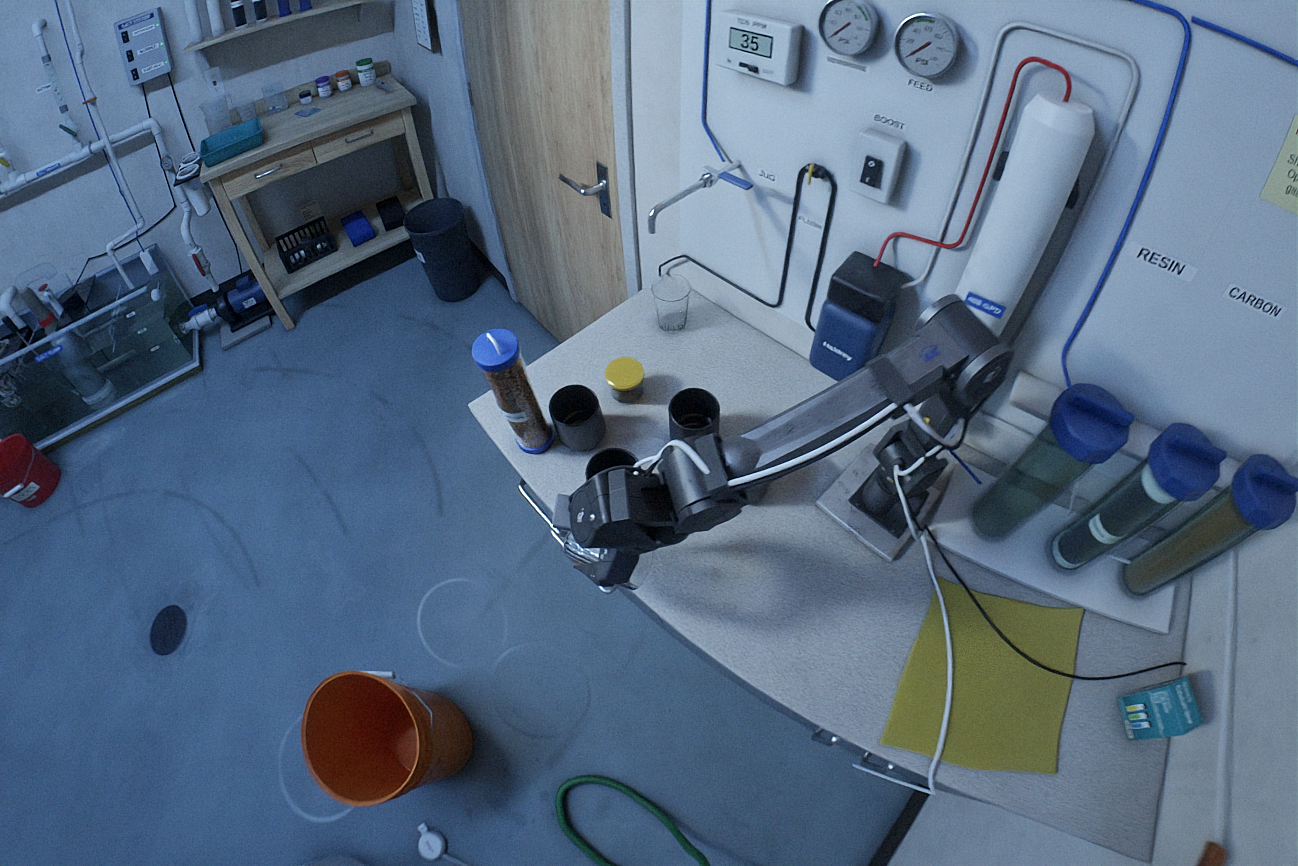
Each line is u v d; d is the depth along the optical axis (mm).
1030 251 452
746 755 591
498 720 572
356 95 1849
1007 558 488
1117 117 414
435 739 387
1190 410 416
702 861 265
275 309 1482
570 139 1155
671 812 427
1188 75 350
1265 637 166
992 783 196
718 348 880
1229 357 371
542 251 1562
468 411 1473
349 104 1750
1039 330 545
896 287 614
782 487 630
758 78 704
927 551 515
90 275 845
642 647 861
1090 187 455
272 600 591
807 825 401
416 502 1104
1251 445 350
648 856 312
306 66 1753
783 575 503
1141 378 460
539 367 789
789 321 870
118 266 905
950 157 558
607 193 1116
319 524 896
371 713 424
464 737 476
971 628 406
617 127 978
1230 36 308
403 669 608
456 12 1383
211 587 502
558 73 1089
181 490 699
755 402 774
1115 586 399
